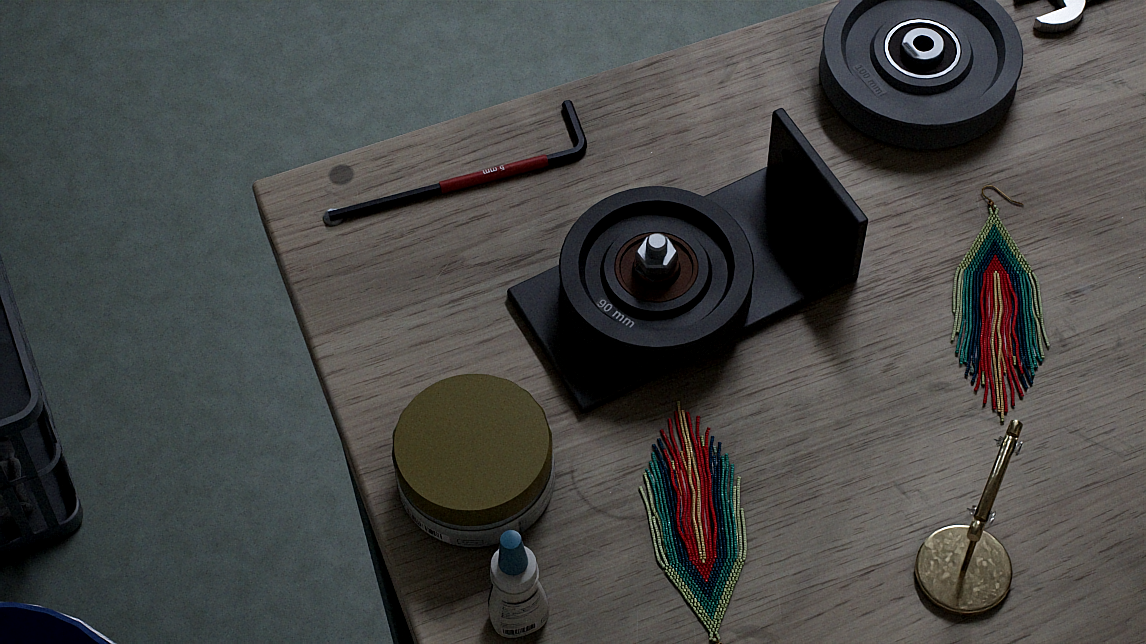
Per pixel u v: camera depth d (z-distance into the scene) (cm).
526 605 82.5
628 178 97.6
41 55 212.2
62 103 208.8
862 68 98.8
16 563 181.0
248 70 210.5
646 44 211.0
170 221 200.5
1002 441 79.5
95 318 194.6
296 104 207.9
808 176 92.7
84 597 179.1
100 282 196.8
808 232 95.0
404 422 86.7
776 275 93.7
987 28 99.9
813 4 213.4
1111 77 100.2
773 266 94.0
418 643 85.3
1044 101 99.5
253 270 197.1
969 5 100.5
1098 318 92.8
